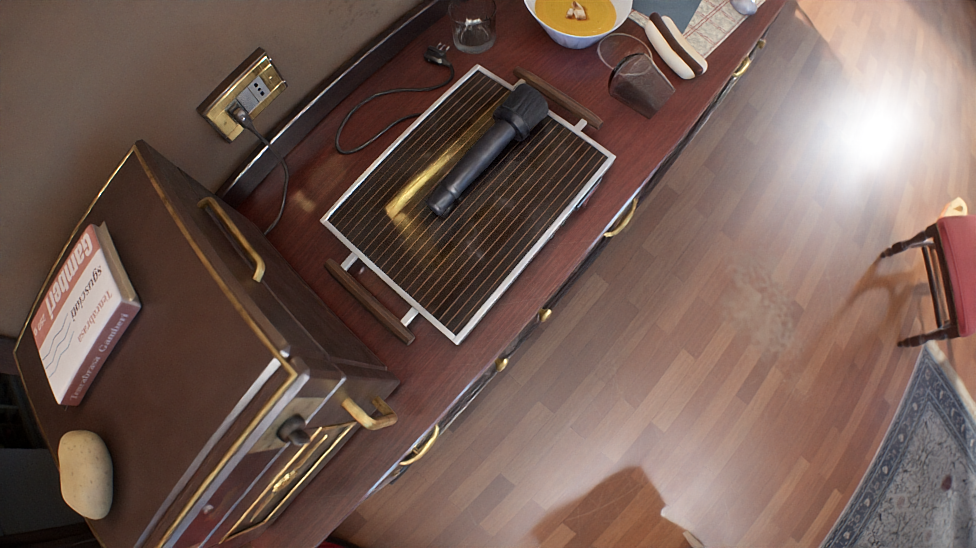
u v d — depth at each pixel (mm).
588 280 1569
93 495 247
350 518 1372
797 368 1465
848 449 1366
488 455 1429
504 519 1371
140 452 294
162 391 309
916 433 1345
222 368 315
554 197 643
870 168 1676
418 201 646
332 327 529
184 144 540
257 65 536
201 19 425
